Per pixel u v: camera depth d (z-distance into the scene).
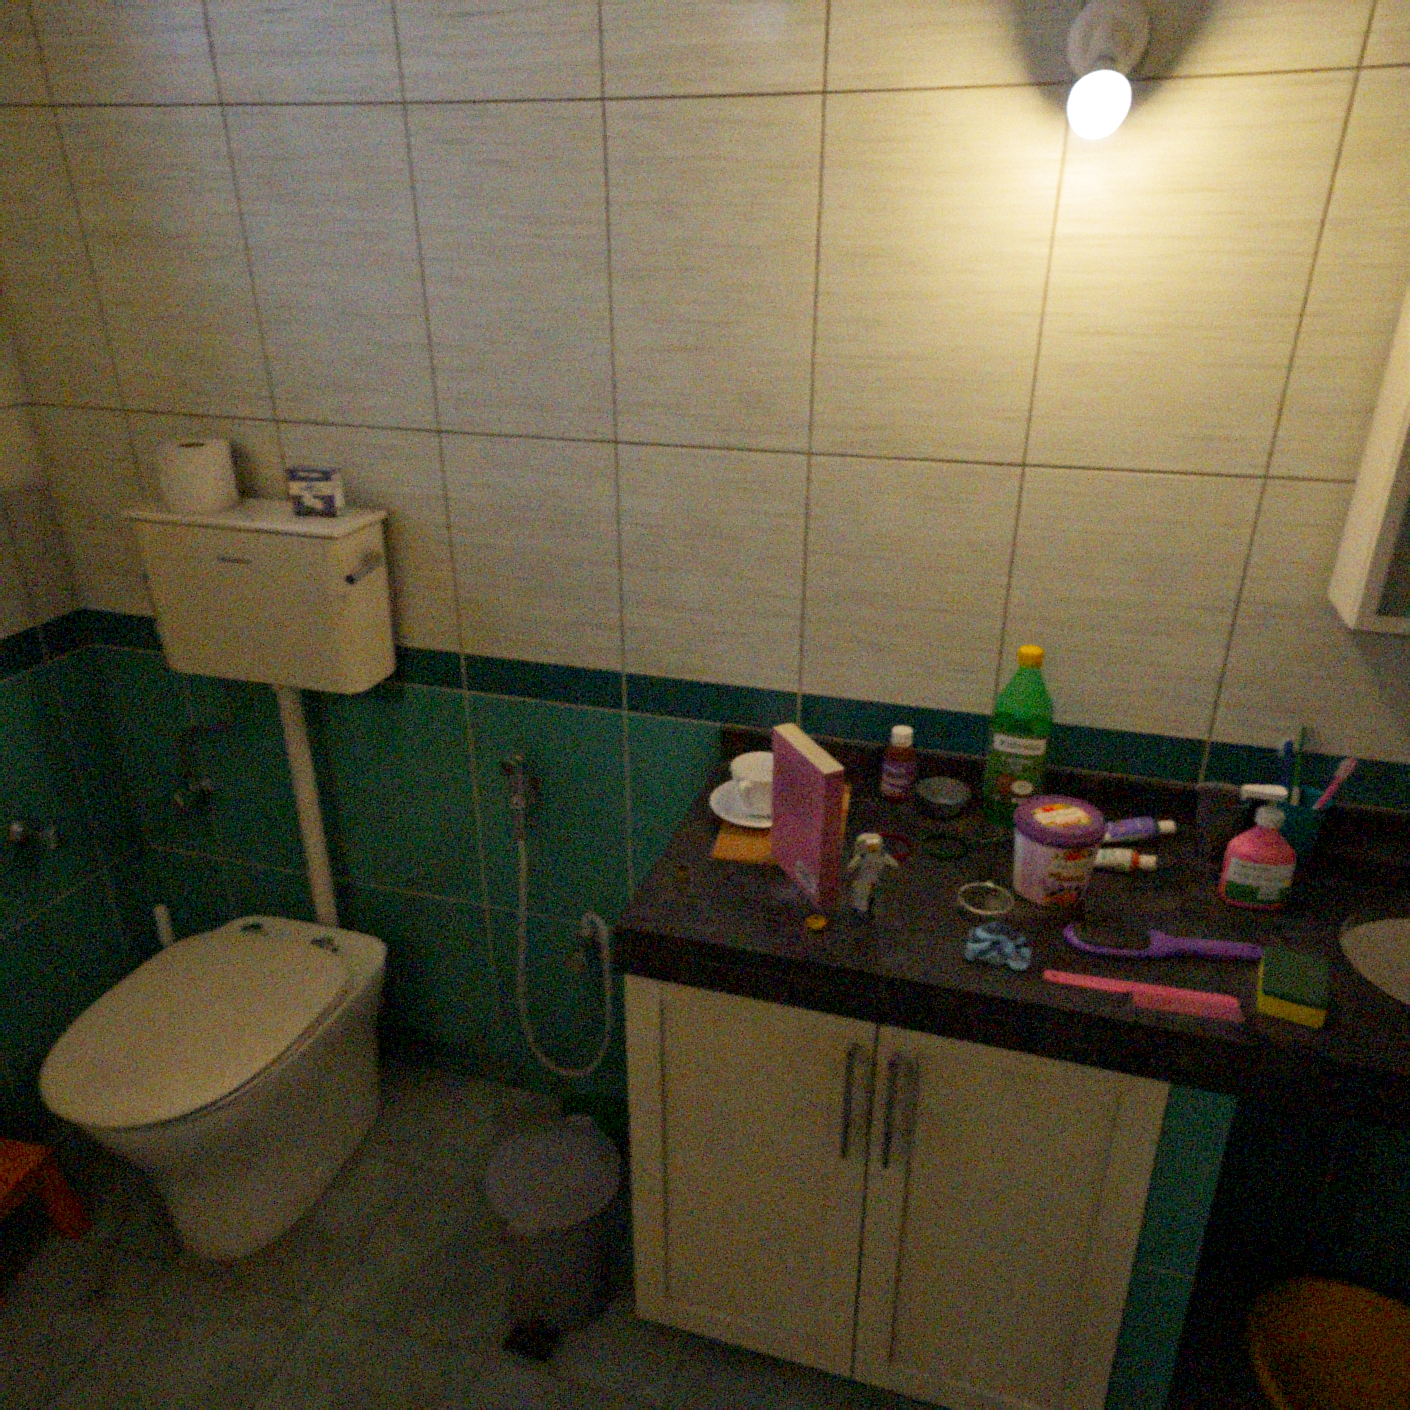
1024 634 1.606
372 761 2.063
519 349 1.659
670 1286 1.694
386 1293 1.871
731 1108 1.513
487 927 2.145
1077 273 1.404
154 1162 1.728
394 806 2.091
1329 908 1.441
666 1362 1.759
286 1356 1.774
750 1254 1.615
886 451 1.560
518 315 1.638
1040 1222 1.433
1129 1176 1.354
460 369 1.699
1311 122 1.279
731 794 1.680
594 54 1.469
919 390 1.514
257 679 1.878
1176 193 1.342
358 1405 1.702
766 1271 1.619
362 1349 1.782
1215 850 1.531
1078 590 1.559
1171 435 1.446
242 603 1.818
